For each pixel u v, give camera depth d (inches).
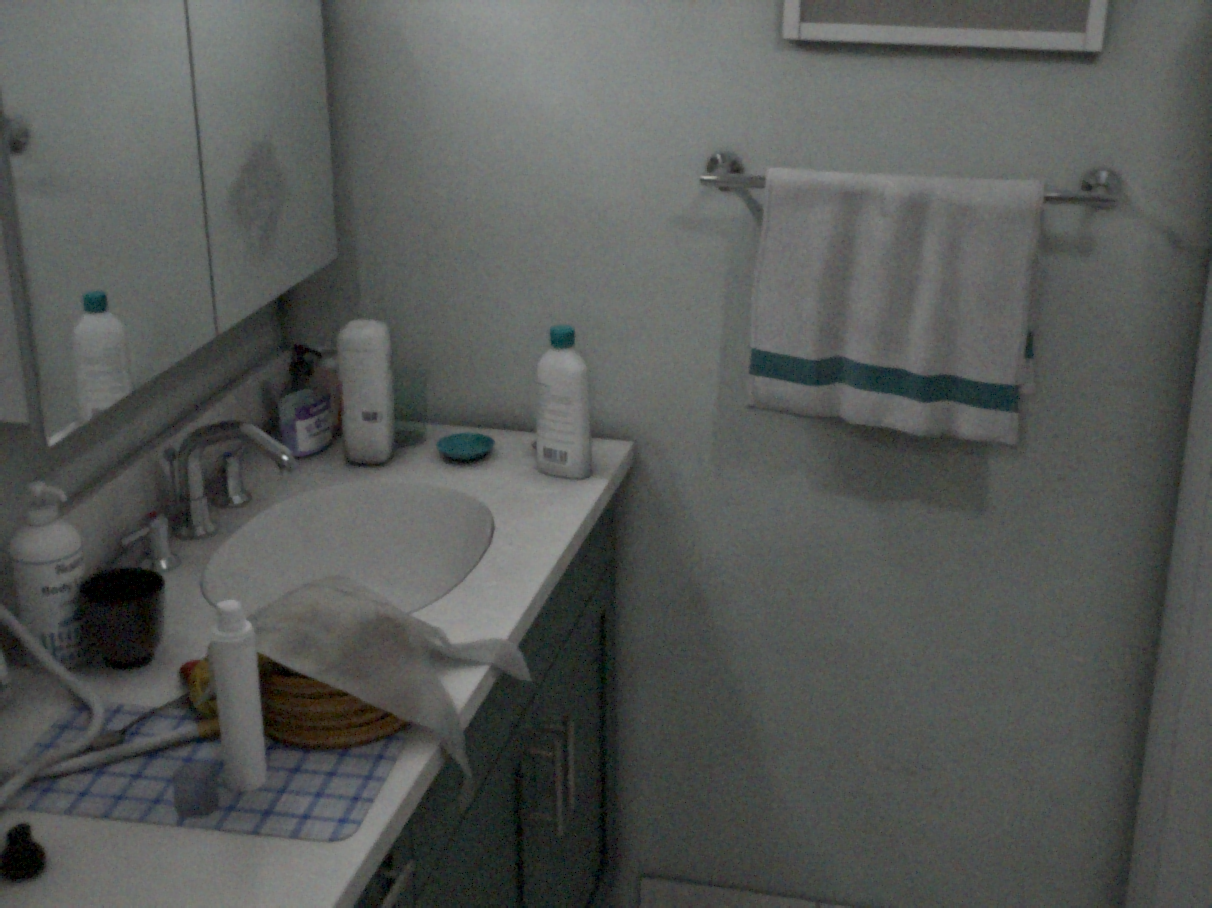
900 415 89.57
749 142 89.79
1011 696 97.70
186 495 84.46
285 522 89.65
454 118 93.32
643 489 98.68
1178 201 85.53
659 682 103.13
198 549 83.79
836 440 94.65
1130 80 84.01
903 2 84.65
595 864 103.23
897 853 103.37
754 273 92.32
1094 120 85.11
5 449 74.19
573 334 89.87
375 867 61.02
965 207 84.80
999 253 85.12
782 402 91.12
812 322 88.78
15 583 71.35
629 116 90.87
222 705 62.40
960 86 86.10
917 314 87.53
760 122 89.26
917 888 103.92
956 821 101.56
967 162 87.38
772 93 88.56
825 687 100.46
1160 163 85.08
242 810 62.51
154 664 72.95
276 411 99.22
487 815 78.26
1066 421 91.04
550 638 86.61
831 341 89.47
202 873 59.05
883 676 99.25
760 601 99.45
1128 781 97.83
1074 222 87.16
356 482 91.75
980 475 93.33
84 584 72.10
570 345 89.85
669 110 90.22
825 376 90.07
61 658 72.18
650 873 108.41
